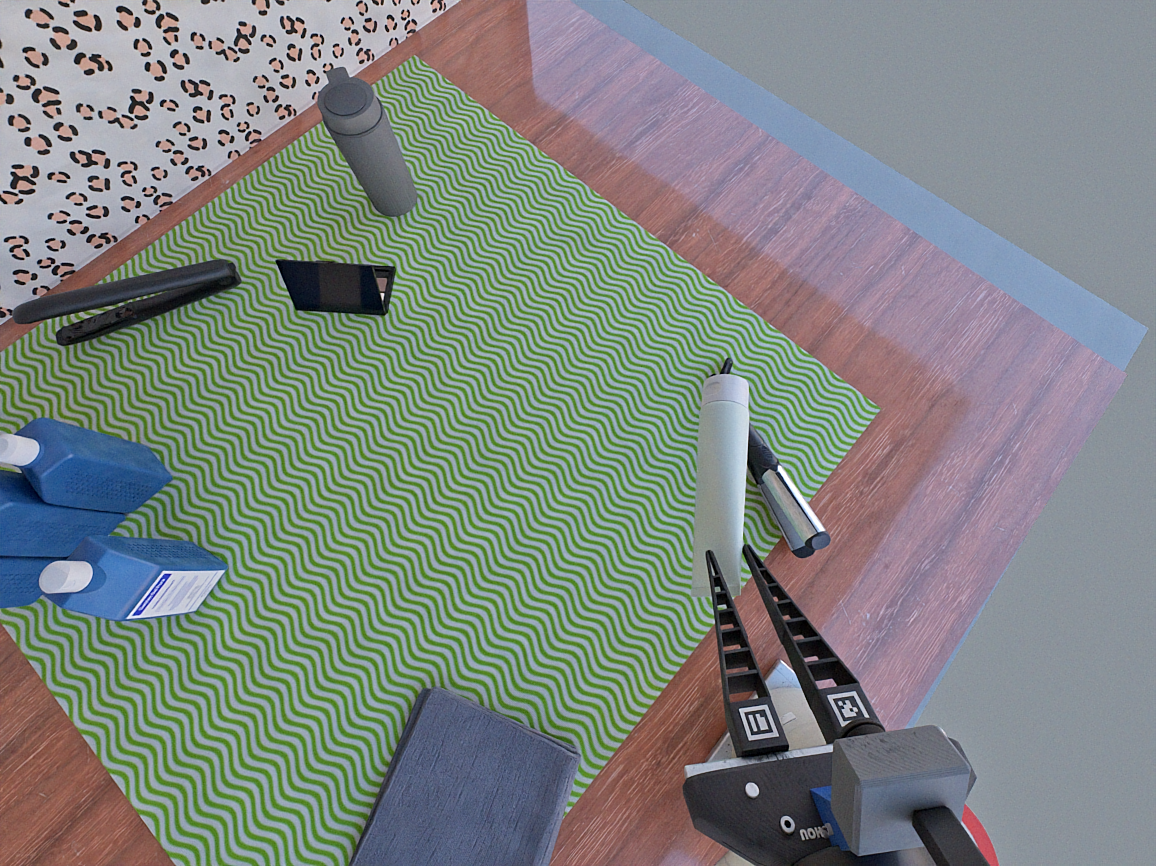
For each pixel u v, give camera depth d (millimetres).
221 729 566
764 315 730
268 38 723
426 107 834
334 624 599
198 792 548
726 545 335
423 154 805
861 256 762
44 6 546
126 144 681
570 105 841
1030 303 1708
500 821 529
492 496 647
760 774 218
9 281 684
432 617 603
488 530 634
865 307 736
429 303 727
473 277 741
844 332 724
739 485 353
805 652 275
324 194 780
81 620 597
